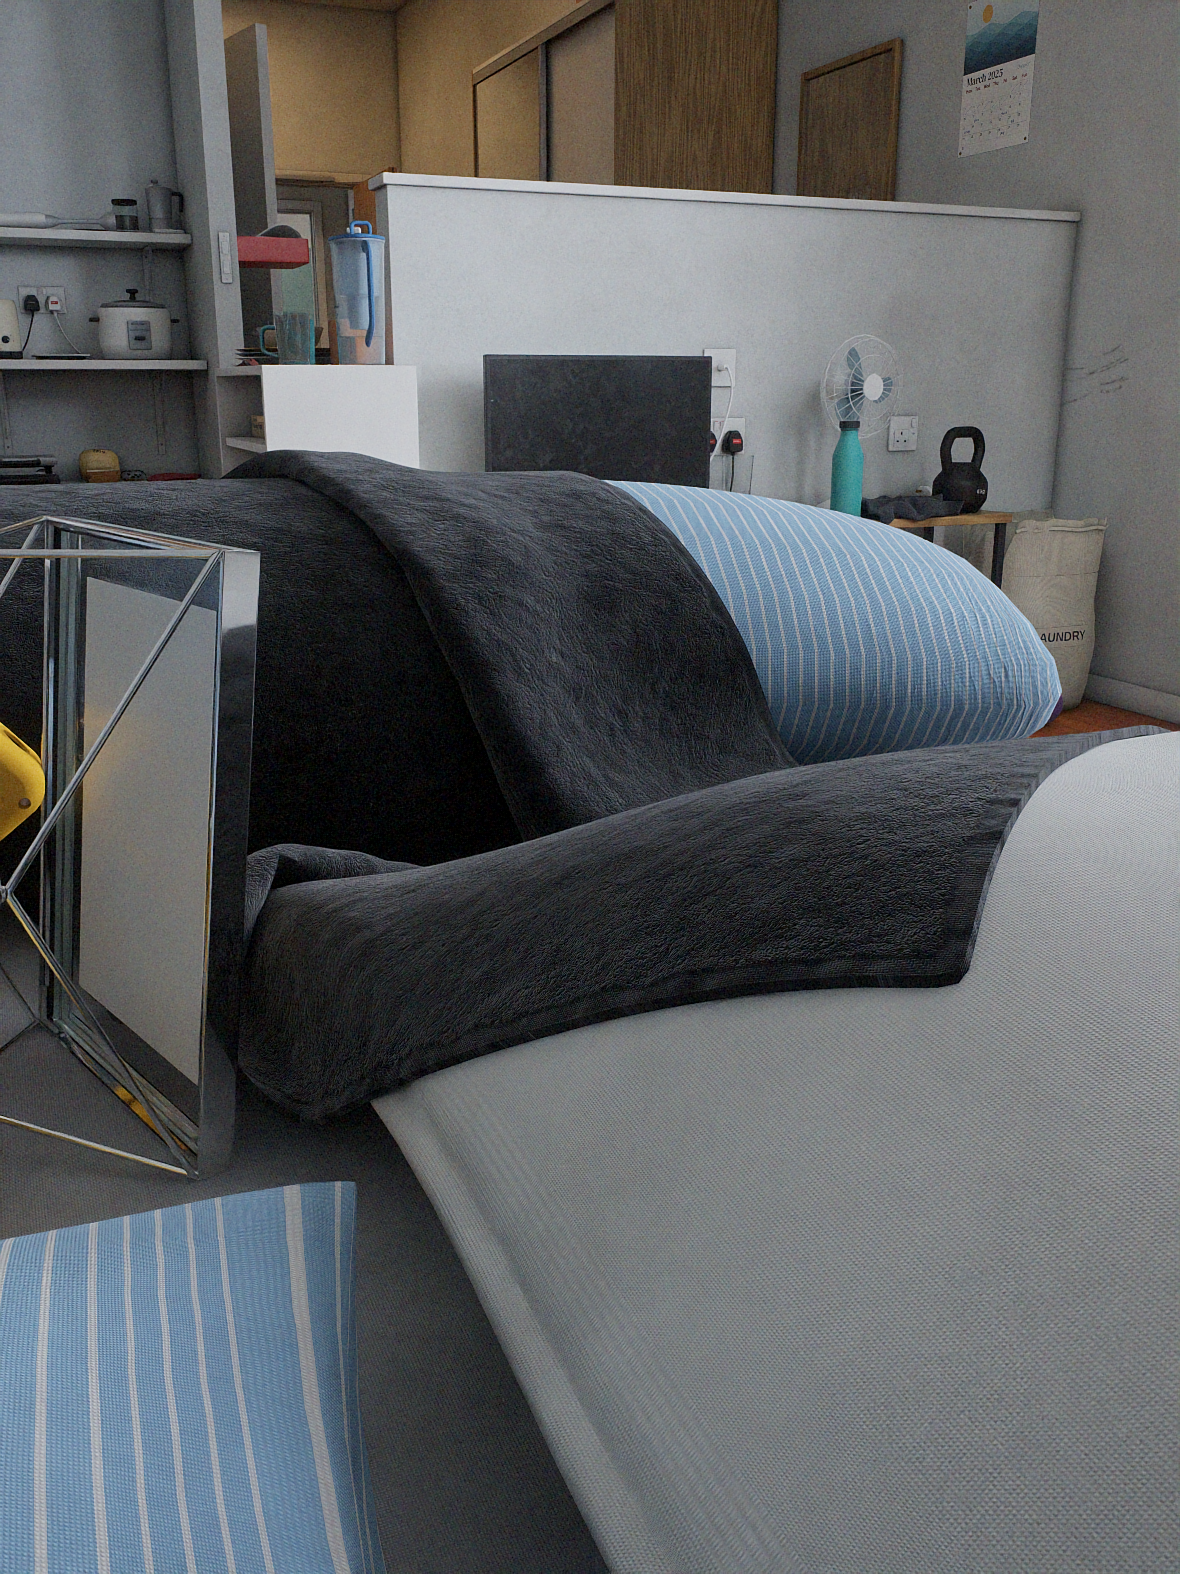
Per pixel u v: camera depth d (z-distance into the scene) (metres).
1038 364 3.657
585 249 3.100
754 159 4.850
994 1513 0.196
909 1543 0.201
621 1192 0.289
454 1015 0.371
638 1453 0.245
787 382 3.382
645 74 4.623
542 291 3.086
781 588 0.699
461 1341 0.357
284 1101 0.425
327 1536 0.226
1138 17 3.336
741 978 0.308
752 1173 0.270
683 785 0.651
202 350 4.624
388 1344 0.356
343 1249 0.312
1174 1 3.235
